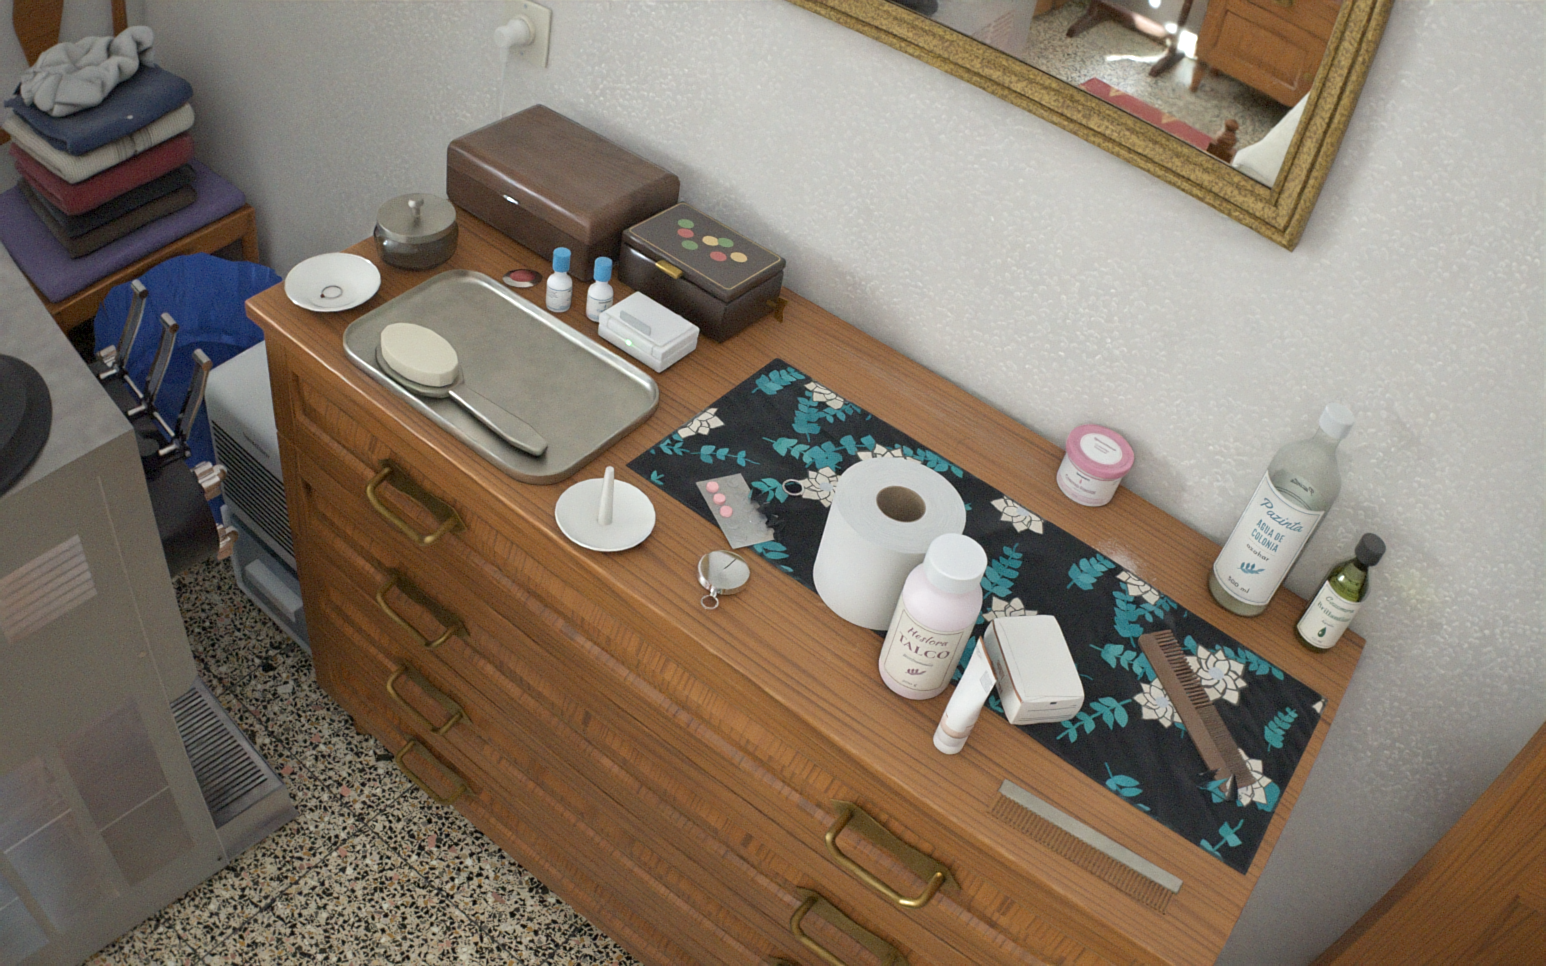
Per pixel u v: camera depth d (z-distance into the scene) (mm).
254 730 1764
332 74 1754
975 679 931
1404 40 863
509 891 1662
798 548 1117
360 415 1222
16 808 1166
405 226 1283
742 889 1228
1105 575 1156
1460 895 997
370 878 1632
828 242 1354
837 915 1139
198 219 1912
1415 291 969
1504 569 1026
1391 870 1275
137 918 1458
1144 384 1197
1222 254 1075
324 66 1757
